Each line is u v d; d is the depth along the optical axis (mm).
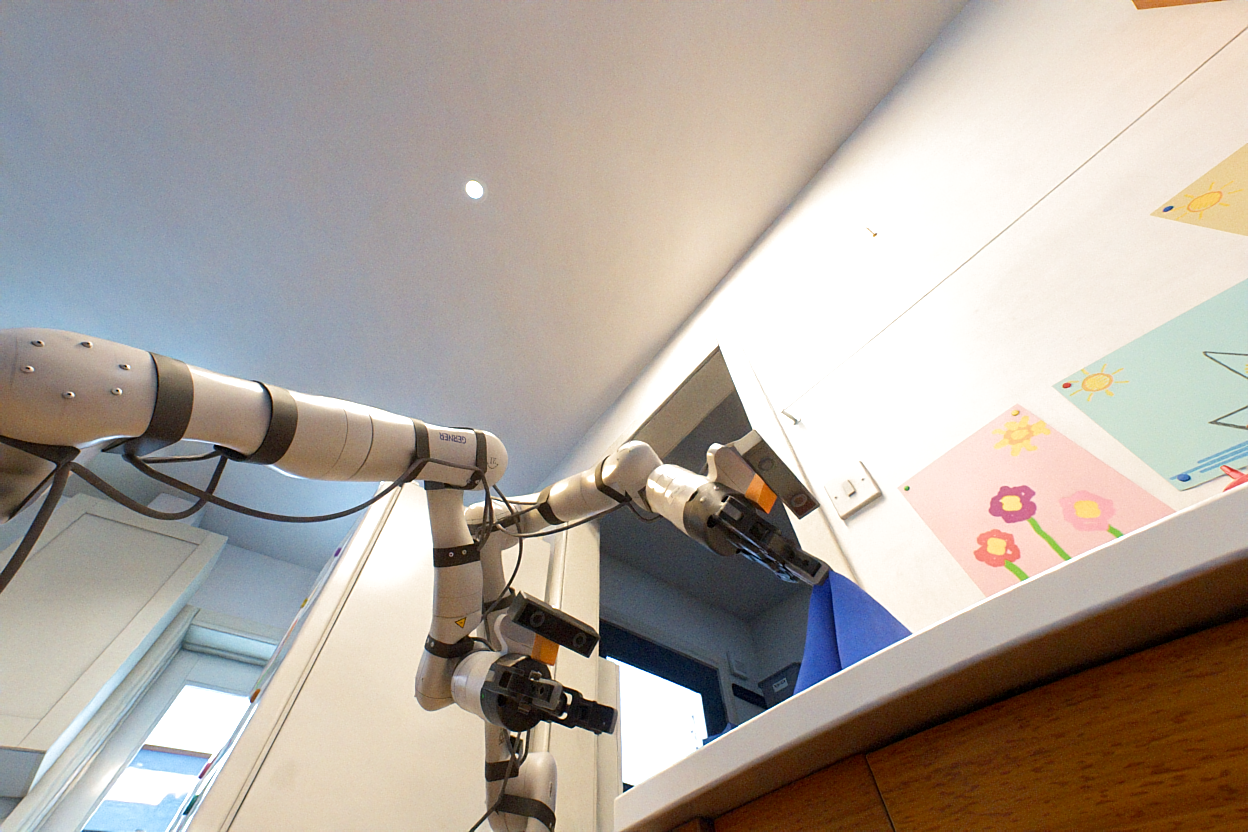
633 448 724
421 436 638
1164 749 207
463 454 694
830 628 408
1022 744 237
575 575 1804
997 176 1057
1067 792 221
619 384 2165
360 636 1324
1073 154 946
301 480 2452
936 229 1116
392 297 1923
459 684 666
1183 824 198
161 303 1934
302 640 1247
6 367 361
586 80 1540
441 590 732
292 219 1762
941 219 1119
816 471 1042
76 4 1465
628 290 1918
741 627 3132
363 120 1597
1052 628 223
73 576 2017
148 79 1551
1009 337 857
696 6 1453
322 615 1306
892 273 1155
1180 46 900
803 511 580
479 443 722
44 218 1769
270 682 1172
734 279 1812
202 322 1978
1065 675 242
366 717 1221
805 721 287
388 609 1408
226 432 458
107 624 1978
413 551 1566
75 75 1551
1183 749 204
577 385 2165
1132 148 867
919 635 260
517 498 917
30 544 363
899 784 265
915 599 771
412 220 1763
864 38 1506
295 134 1620
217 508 2542
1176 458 627
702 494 575
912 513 836
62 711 1786
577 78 1537
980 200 1060
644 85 1549
